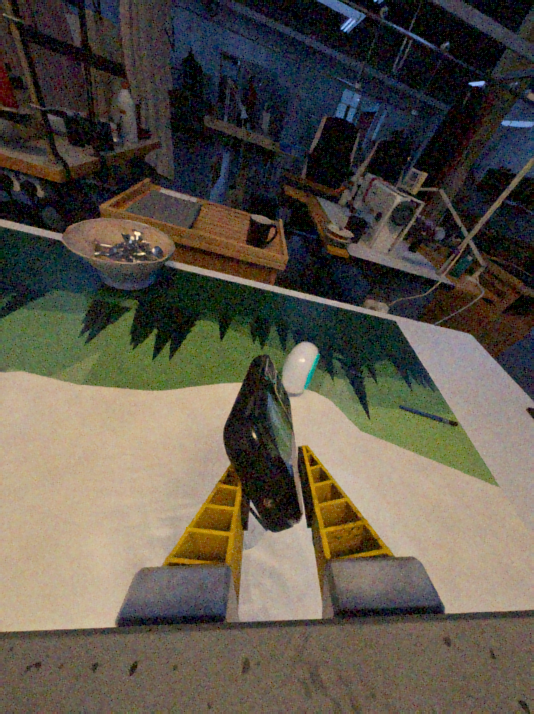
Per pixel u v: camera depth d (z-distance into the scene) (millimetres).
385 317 774
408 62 6743
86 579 224
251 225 825
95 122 964
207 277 642
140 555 245
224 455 337
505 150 4999
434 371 635
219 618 55
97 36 1549
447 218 2322
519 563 347
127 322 456
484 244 5078
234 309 578
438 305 2224
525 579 334
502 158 5030
